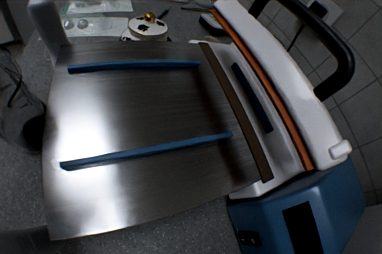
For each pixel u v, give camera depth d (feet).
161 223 0.554
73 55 0.492
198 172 0.451
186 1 1.476
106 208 0.334
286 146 0.636
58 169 0.330
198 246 0.551
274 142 0.621
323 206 0.347
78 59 0.491
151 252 0.492
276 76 0.402
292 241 0.358
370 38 0.539
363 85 0.661
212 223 0.610
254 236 0.443
